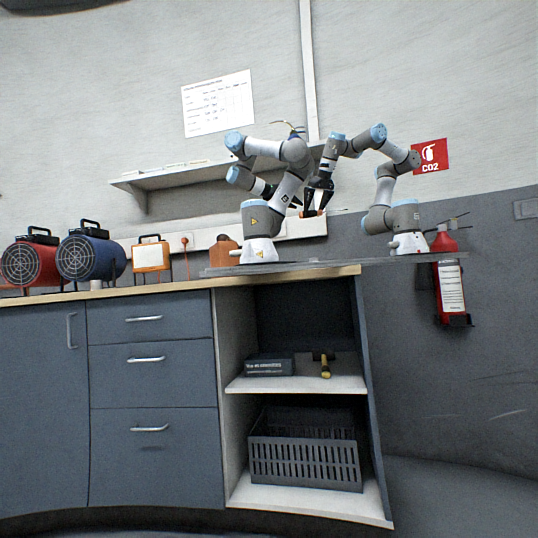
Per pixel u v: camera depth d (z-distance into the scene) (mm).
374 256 1624
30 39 2163
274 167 1734
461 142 1551
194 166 1665
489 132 1528
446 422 1532
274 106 1777
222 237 1563
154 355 1225
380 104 1642
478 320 1510
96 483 1265
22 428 1353
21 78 2183
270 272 1102
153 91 1963
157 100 1955
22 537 1391
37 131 2158
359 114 1665
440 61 1587
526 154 1495
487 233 1512
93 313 1296
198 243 1822
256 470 1237
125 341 1257
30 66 2168
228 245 1479
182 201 1899
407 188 1599
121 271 1582
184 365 1193
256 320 1753
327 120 1704
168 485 1194
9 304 1365
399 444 1576
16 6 2161
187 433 1182
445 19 1593
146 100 1973
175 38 1934
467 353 1517
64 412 1312
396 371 1586
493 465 1493
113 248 1528
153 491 1207
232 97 1834
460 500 1309
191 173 1722
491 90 1535
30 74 2168
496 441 1490
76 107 2092
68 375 1314
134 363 1244
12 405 1369
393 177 1336
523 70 1516
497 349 1491
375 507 1083
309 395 1673
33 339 1360
